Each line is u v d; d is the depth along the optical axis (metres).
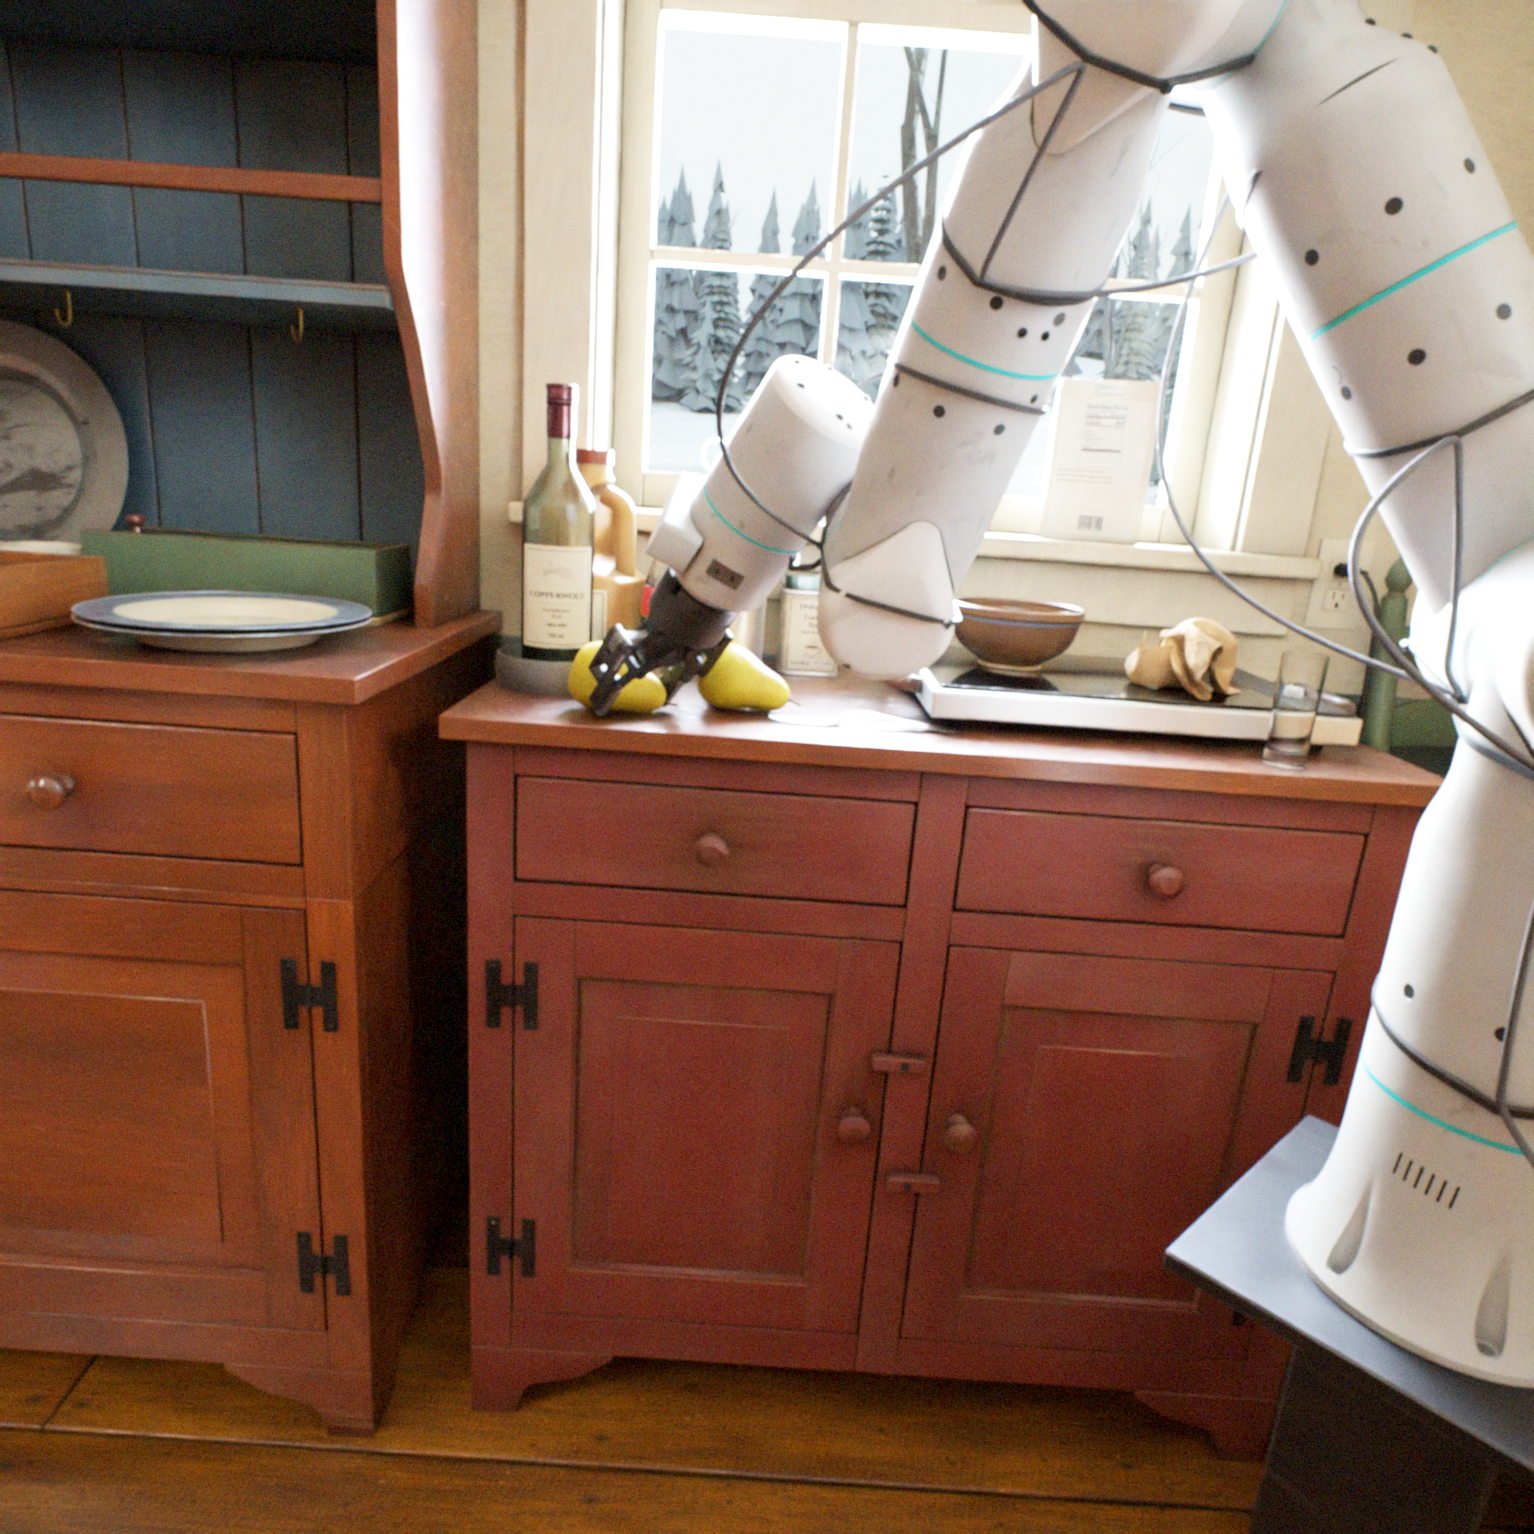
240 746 0.938
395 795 1.072
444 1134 1.342
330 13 1.063
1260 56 0.531
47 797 0.920
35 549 1.142
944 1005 1.045
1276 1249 0.610
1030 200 0.557
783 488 0.794
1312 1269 0.589
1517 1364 0.525
